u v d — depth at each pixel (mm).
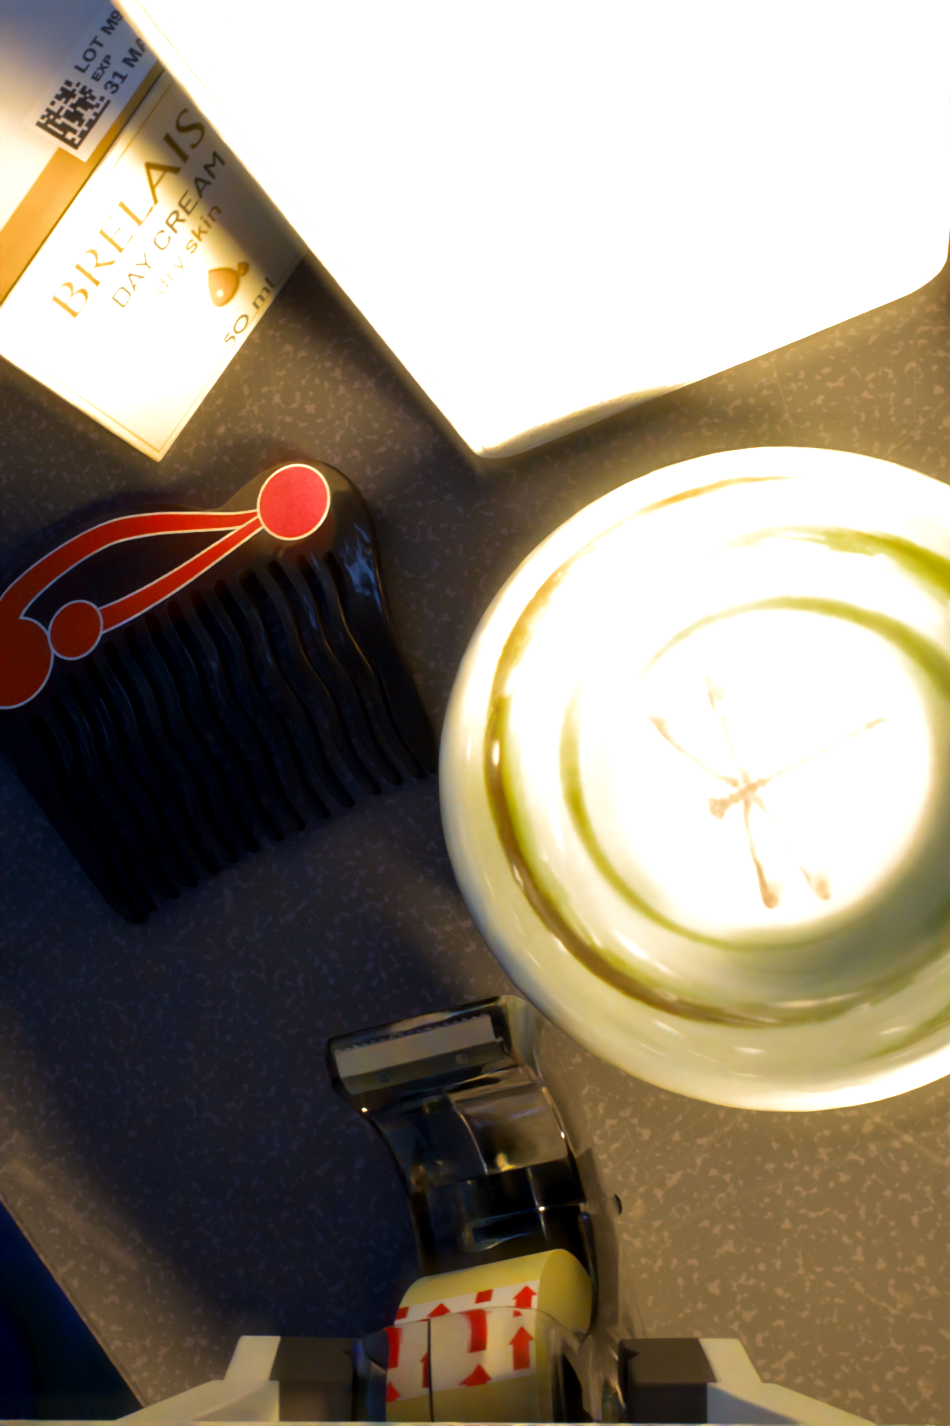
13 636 276
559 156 179
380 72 155
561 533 233
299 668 258
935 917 222
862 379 248
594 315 220
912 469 221
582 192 188
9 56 232
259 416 277
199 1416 163
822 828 230
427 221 183
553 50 160
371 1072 204
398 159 170
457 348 217
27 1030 270
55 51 230
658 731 239
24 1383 1285
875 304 246
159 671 265
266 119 156
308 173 167
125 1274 258
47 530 285
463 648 259
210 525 268
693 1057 218
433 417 268
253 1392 171
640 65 167
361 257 186
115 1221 260
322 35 147
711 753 236
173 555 269
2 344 230
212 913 264
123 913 265
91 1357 1302
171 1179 258
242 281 269
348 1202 249
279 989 258
